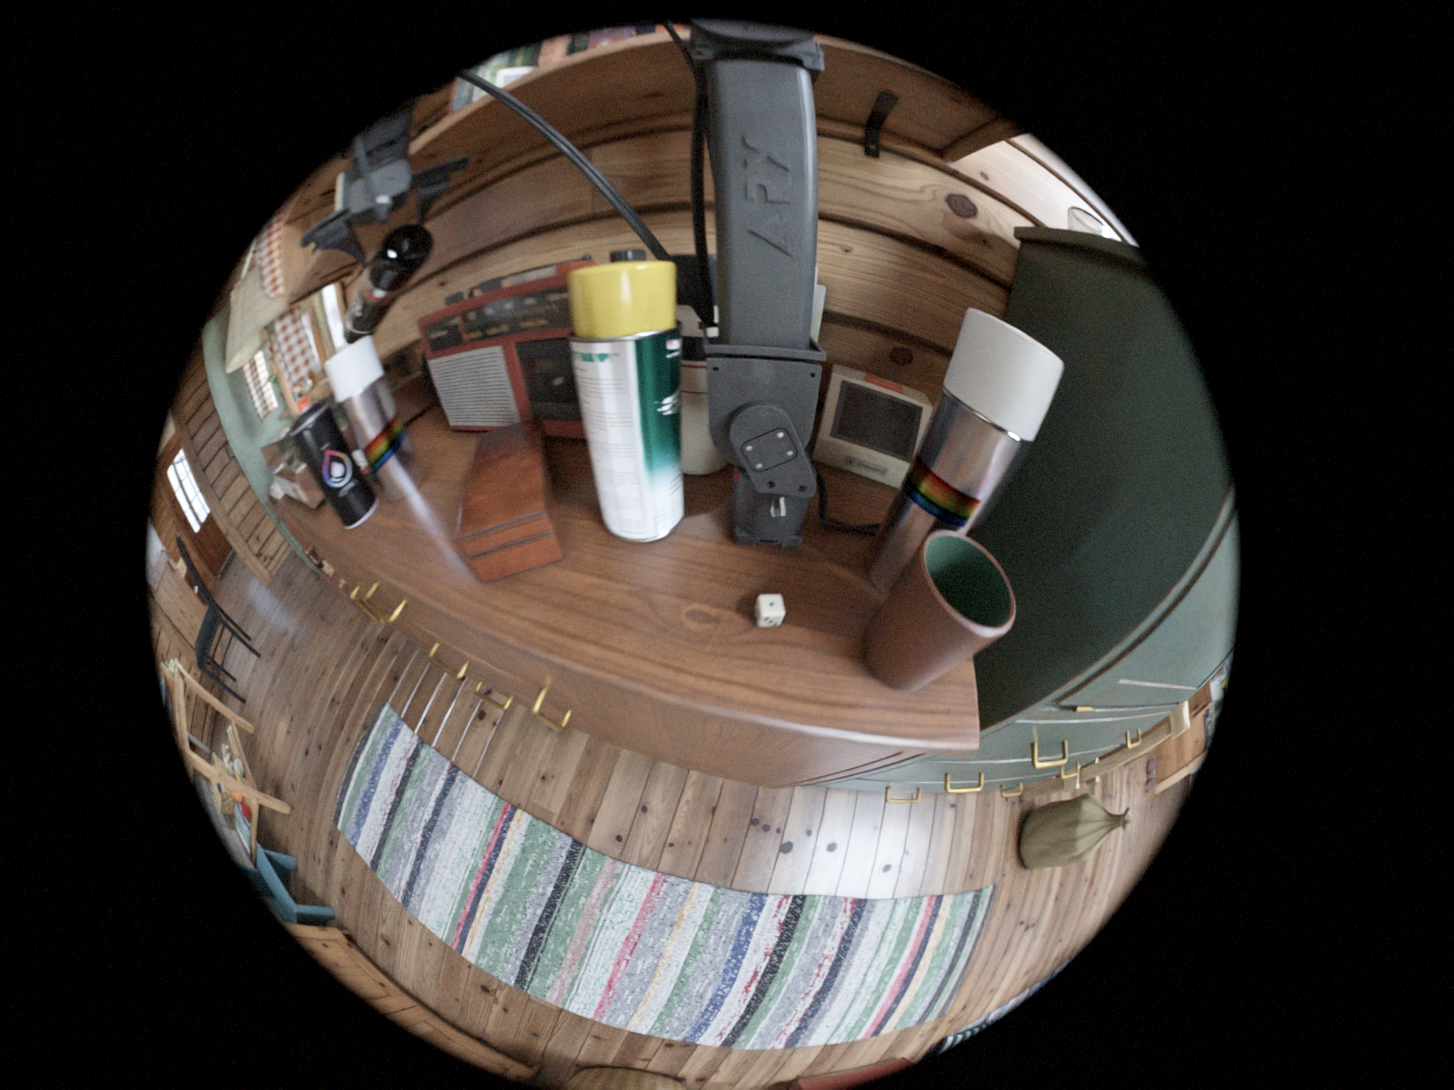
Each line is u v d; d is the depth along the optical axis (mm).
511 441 275
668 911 514
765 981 351
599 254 332
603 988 324
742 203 89
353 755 624
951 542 159
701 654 204
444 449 380
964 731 160
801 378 153
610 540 264
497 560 224
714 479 317
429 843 525
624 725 381
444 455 368
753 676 195
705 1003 304
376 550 257
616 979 353
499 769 727
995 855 463
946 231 178
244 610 848
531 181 223
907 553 199
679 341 167
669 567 248
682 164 208
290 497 361
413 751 701
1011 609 123
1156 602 56
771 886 558
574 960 381
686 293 163
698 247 146
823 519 260
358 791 548
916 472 174
